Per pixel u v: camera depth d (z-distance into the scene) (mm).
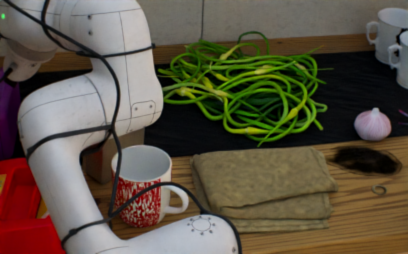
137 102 885
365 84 1465
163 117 1347
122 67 870
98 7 864
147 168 1144
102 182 1184
